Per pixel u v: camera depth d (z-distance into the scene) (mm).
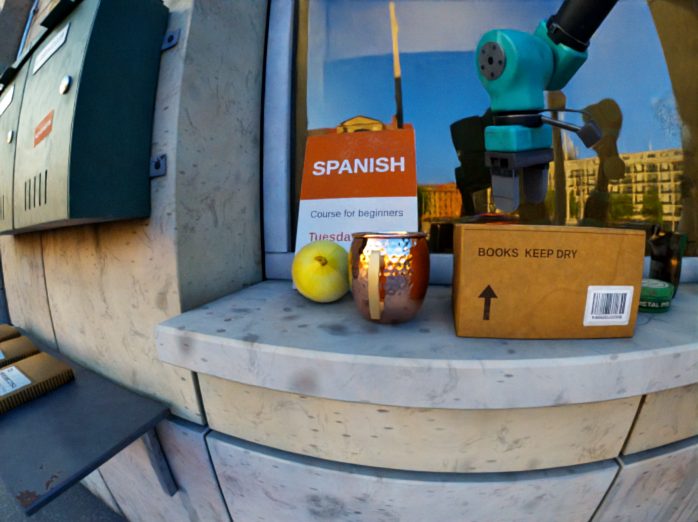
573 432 248
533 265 235
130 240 373
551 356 203
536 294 237
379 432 307
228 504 383
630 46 801
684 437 196
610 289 209
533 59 255
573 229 219
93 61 225
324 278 369
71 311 455
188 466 393
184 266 366
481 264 252
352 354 242
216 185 430
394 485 298
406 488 295
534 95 277
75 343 467
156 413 348
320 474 322
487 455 277
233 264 483
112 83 260
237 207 491
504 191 343
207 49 365
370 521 315
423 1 1682
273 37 524
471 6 1600
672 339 176
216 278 437
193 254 384
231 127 456
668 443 205
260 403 343
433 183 1429
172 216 346
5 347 379
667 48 574
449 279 497
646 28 647
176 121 332
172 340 288
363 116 1475
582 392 189
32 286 516
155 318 376
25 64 270
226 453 360
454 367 217
